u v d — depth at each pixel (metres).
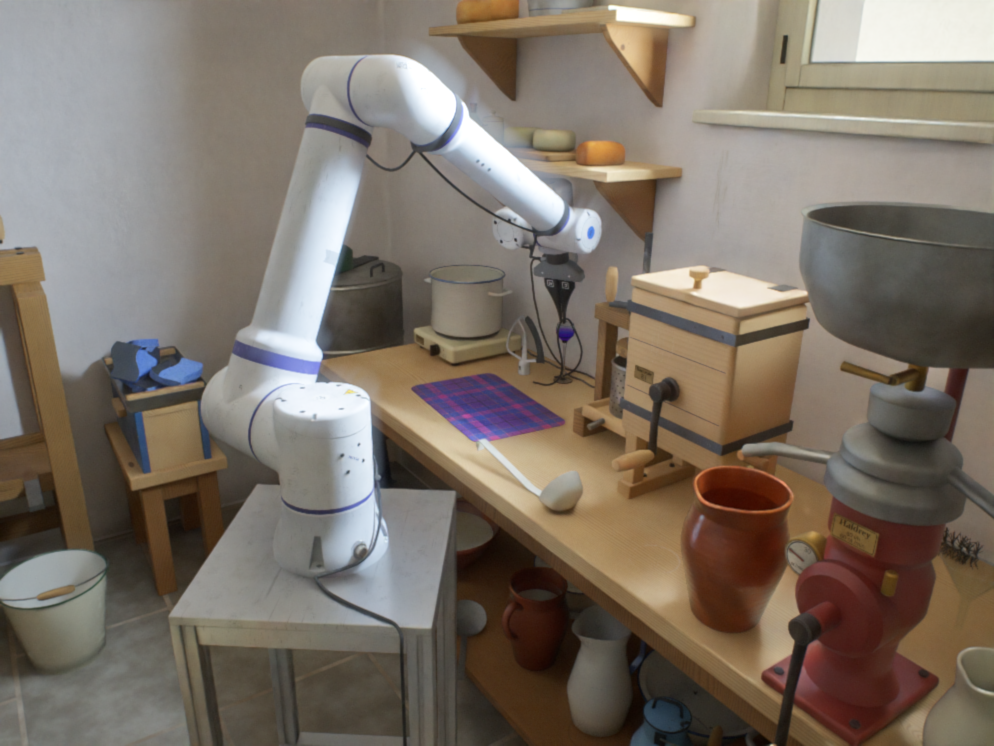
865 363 1.493
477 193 2.516
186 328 2.765
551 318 2.307
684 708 1.506
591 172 1.697
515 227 1.787
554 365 2.266
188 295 2.735
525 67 2.193
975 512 1.366
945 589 1.277
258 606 1.221
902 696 1.023
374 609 1.220
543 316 2.338
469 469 1.657
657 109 1.814
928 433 0.888
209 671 1.262
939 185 1.317
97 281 2.556
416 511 1.502
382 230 3.083
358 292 2.473
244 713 2.047
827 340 1.553
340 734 1.812
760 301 1.269
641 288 1.408
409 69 1.278
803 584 1.000
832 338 1.543
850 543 0.947
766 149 1.590
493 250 2.498
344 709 2.068
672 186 1.820
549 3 1.784
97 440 2.705
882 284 0.772
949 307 0.742
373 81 1.283
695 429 1.358
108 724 1.999
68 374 2.589
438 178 2.703
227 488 3.036
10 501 2.602
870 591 0.932
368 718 2.040
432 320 2.327
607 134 1.968
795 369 1.370
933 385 1.389
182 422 2.369
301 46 2.699
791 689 0.962
